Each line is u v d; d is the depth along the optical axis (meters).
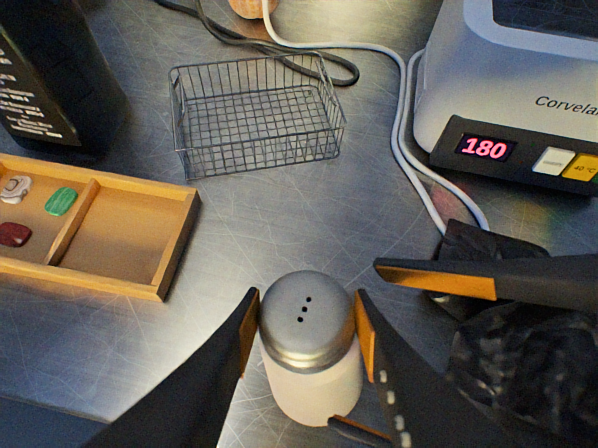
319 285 0.149
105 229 0.324
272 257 0.325
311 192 0.360
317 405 0.176
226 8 0.497
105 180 0.335
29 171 0.347
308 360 0.136
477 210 0.350
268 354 0.150
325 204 0.354
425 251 0.334
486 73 0.288
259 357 0.284
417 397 0.082
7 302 0.297
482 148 0.344
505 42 0.267
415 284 0.151
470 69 0.292
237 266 0.320
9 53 0.261
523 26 0.386
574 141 0.323
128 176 0.334
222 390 0.096
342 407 0.195
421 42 0.480
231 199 0.352
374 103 0.423
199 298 0.305
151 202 0.340
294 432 0.261
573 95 0.288
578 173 0.341
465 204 0.361
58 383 0.270
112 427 0.072
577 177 0.344
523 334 0.276
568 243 0.345
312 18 0.495
